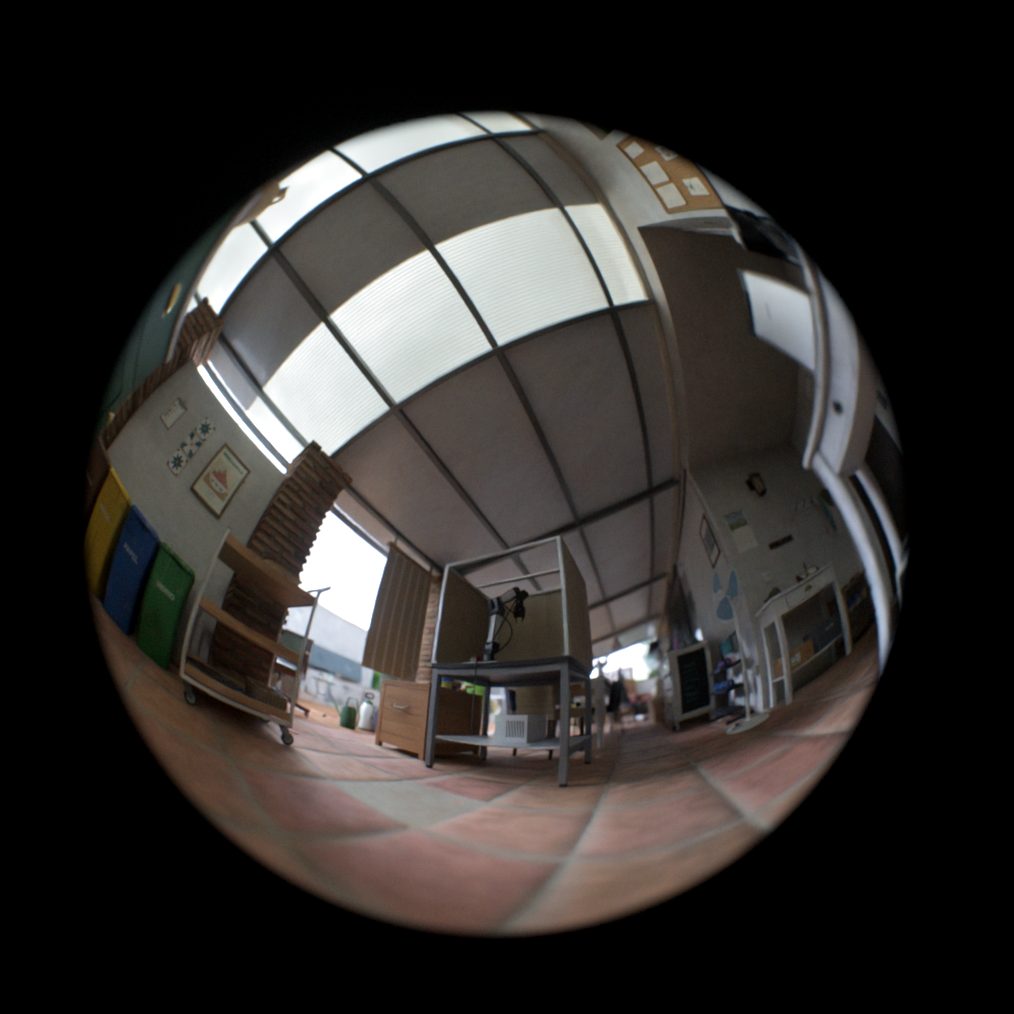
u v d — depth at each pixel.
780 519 1.489
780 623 0.926
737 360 1.319
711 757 0.576
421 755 1.304
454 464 2.420
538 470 2.577
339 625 6.381
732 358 1.327
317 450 1.813
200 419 0.928
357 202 0.552
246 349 1.160
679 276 0.955
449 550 3.245
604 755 1.429
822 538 1.060
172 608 0.508
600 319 1.562
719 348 1.311
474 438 2.259
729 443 2.003
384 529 2.872
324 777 0.504
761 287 0.186
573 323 1.529
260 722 0.742
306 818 0.187
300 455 1.838
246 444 1.376
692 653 2.051
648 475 2.696
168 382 0.513
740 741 0.559
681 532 3.206
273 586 1.050
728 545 1.732
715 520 1.918
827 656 0.560
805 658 0.653
